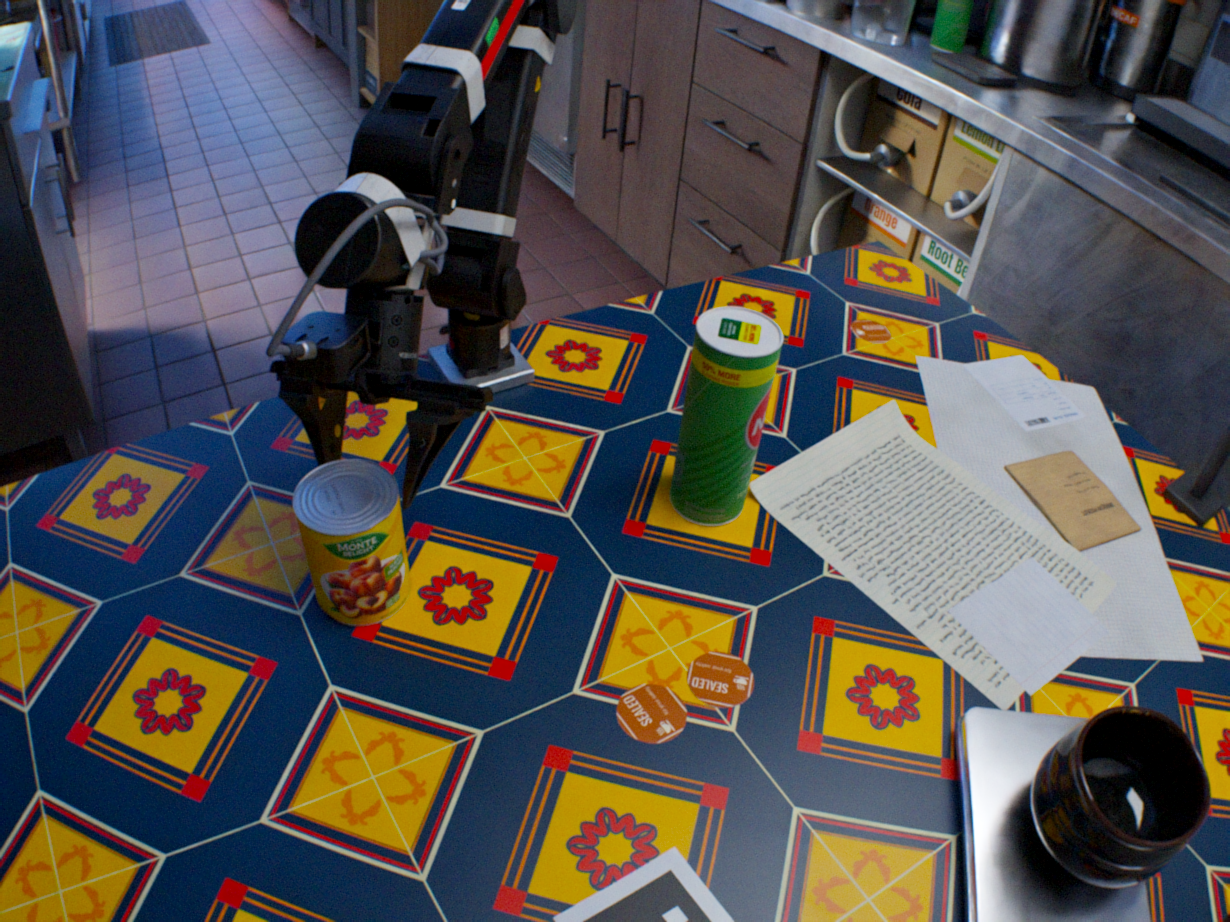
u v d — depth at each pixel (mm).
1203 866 525
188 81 3693
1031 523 788
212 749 553
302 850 509
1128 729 526
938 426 887
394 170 576
